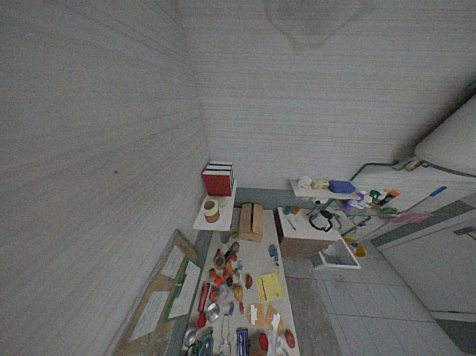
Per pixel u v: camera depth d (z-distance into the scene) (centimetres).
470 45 50.1
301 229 118.7
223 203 79.9
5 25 14.6
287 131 79.5
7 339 15.8
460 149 56.4
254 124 77.6
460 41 49.5
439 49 51.3
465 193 108.7
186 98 56.8
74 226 21.5
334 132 78.1
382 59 54.3
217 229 69.0
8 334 15.8
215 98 68.7
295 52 54.4
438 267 125.3
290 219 127.9
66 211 20.4
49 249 18.8
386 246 170.5
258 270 92.9
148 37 34.6
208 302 78.0
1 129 14.7
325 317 124.3
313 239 113.5
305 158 93.2
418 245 140.4
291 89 63.8
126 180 30.3
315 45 52.6
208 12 48.1
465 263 110.3
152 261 40.6
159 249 43.7
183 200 58.9
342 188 90.3
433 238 129.6
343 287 144.3
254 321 71.9
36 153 17.2
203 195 86.5
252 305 77.3
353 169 97.9
